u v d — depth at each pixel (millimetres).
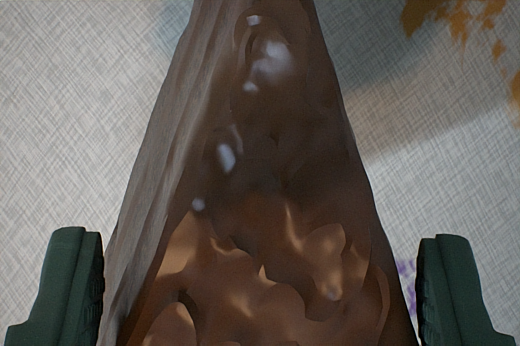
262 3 215
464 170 360
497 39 358
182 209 230
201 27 259
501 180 361
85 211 358
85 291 238
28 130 356
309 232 232
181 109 254
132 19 355
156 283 235
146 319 237
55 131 357
